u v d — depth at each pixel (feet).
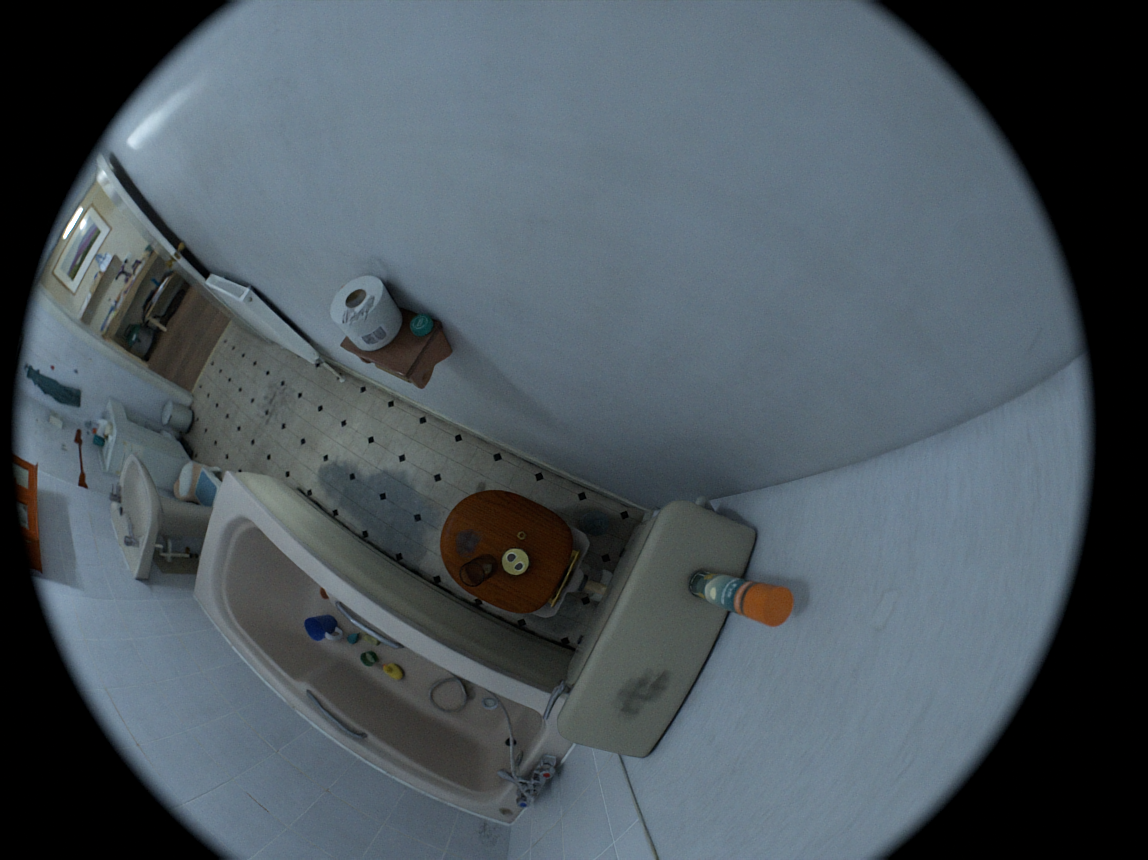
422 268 1.457
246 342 5.739
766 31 0.167
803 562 1.320
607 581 3.858
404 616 2.976
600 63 0.389
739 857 0.321
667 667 1.601
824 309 0.702
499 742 3.273
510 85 0.496
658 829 0.800
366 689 3.237
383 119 0.644
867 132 0.233
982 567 0.312
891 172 0.265
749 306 0.866
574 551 3.378
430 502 4.879
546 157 0.693
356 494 4.869
